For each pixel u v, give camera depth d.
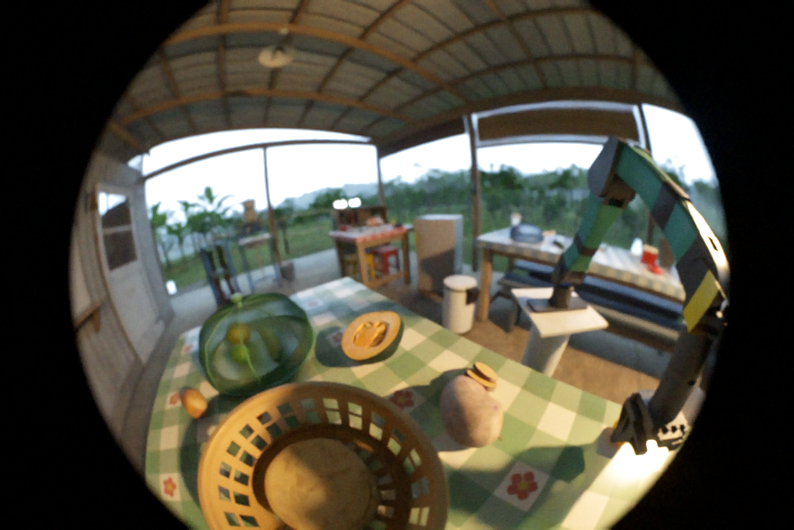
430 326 0.493
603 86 0.688
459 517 0.100
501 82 1.509
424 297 2.245
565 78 0.952
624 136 0.756
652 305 0.675
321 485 0.128
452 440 0.212
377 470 0.175
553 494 0.084
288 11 0.400
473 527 0.082
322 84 1.660
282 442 0.195
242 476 0.119
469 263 3.240
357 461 0.166
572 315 0.395
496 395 0.274
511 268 1.943
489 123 1.963
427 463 0.139
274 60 0.728
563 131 1.309
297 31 0.616
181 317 1.856
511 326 1.471
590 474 0.079
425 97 2.129
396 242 5.423
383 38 0.990
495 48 0.939
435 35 0.922
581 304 0.414
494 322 1.651
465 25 0.722
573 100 1.018
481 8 0.466
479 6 0.449
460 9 0.542
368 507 0.109
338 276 3.117
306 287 2.770
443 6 0.531
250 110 1.782
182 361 0.307
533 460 0.146
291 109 2.132
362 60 1.322
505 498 0.109
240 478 0.114
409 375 0.347
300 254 5.005
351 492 0.125
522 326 1.525
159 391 0.180
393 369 0.365
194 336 0.426
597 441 0.119
